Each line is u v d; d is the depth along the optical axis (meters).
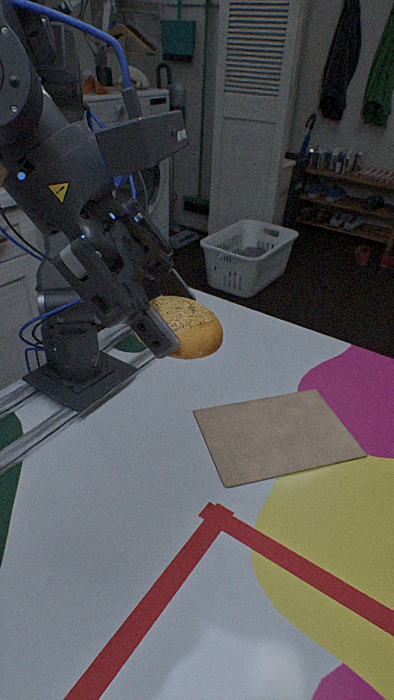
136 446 0.629
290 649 0.427
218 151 2.922
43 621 0.438
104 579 0.474
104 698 0.389
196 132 3.175
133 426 0.661
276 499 0.565
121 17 3.087
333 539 0.523
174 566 0.489
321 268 3.012
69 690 0.393
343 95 3.178
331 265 3.059
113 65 3.172
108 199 0.350
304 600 0.465
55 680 0.399
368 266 3.070
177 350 0.345
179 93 2.727
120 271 0.334
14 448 0.595
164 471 0.595
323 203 3.406
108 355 0.759
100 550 0.501
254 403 0.707
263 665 0.415
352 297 2.684
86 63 2.991
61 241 0.609
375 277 2.929
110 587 0.468
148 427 0.660
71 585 0.468
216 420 0.672
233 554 0.503
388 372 0.795
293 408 0.701
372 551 0.512
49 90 0.528
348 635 0.439
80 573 0.478
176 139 0.320
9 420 0.661
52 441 0.631
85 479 0.579
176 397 0.718
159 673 0.406
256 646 0.428
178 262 3.001
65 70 0.492
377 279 2.905
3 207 1.094
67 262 0.288
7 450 0.588
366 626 0.446
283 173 3.021
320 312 2.519
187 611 0.451
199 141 3.193
